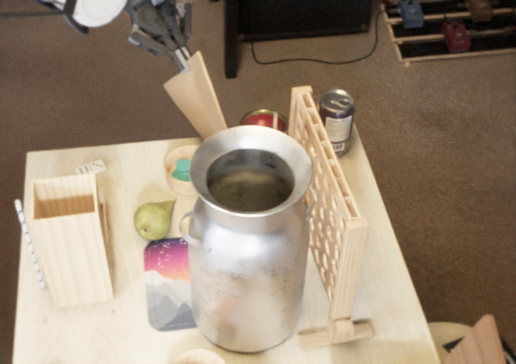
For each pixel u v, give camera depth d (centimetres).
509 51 279.3
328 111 131.1
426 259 217.9
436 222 227.2
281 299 103.2
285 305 105.1
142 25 121.7
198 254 99.4
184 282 119.2
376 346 113.0
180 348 111.8
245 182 108.3
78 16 105.8
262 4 271.1
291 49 281.2
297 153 97.6
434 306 207.4
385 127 254.4
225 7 246.9
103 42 280.6
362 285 120.2
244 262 96.1
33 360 110.0
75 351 111.1
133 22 122.6
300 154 97.3
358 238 95.7
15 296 205.9
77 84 264.5
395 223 226.4
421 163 243.6
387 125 255.0
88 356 110.6
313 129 105.6
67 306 116.1
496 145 250.1
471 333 96.5
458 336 148.2
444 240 222.7
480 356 93.7
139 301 117.0
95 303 116.6
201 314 108.9
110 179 133.8
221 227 95.7
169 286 118.7
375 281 120.8
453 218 228.4
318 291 119.1
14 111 254.3
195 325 114.1
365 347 112.8
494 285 212.7
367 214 130.0
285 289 102.1
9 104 256.6
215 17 293.1
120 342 112.2
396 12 284.1
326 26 282.6
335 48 282.3
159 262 121.7
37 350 111.1
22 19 288.1
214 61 275.1
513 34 283.3
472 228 226.1
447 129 254.6
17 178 234.3
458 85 269.9
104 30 285.4
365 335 113.0
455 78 272.5
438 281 212.9
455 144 249.8
